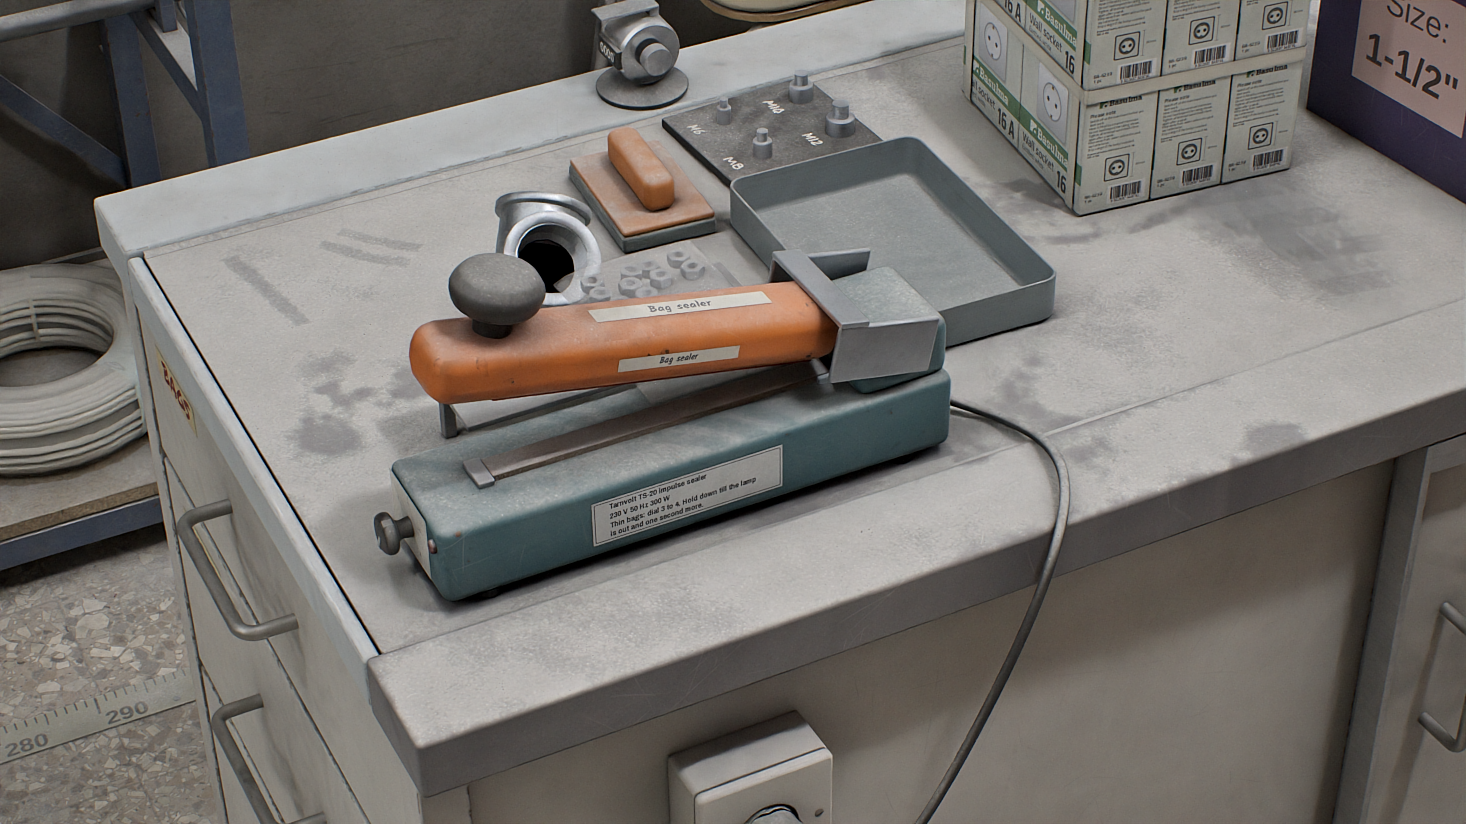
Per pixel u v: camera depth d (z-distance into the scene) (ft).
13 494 8.881
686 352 4.824
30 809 8.145
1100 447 5.186
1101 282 5.688
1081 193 5.858
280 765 5.968
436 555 4.776
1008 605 5.219
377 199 5.998
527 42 10.511
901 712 5.245
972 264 5.739
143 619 8.860
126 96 9.607
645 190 5.798
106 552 9.147
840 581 4.871
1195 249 5.787
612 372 4.770
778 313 4.914
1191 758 5.779
